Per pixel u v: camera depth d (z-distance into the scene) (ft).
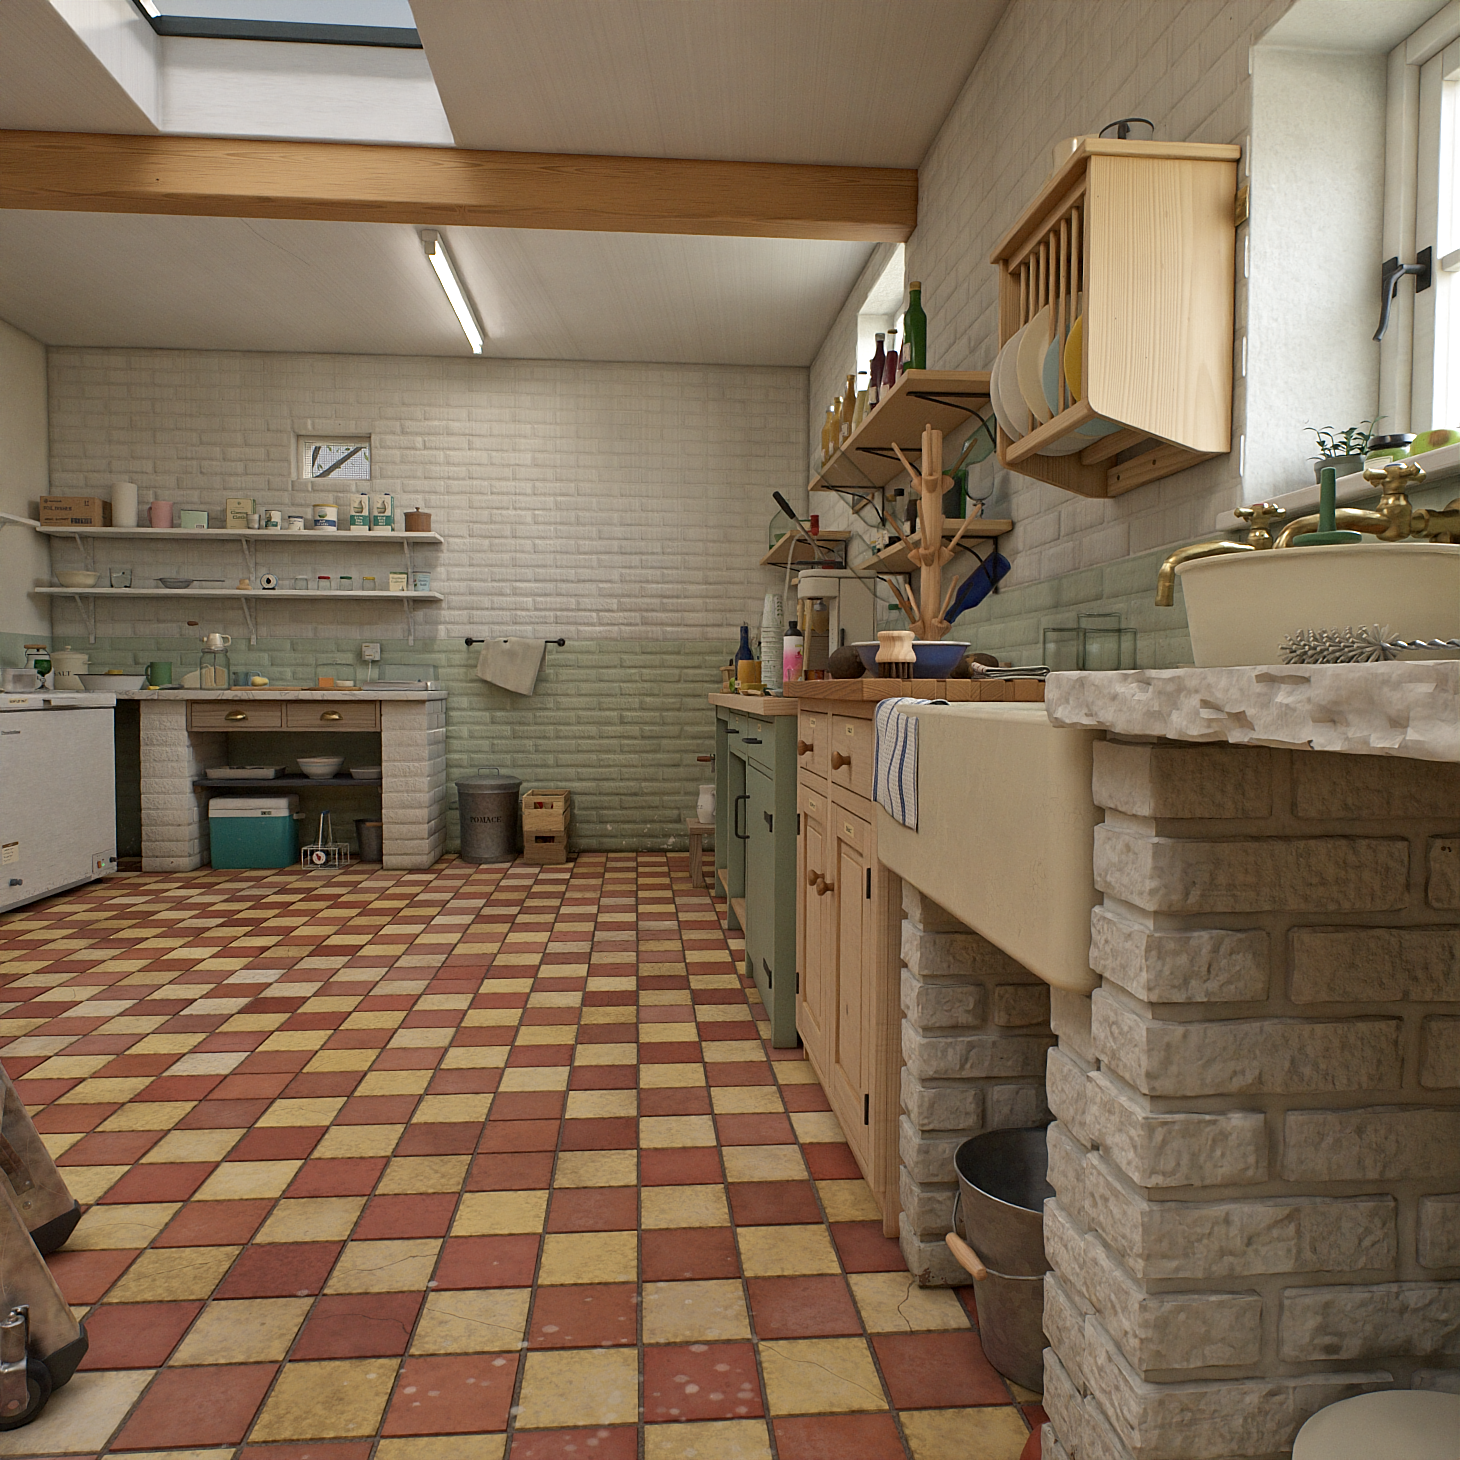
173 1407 4.325
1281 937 2.715
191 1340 4.773
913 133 10.902
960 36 9.274
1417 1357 2.790
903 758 4.758
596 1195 6.147
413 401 18.339
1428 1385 2.771
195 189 11.045
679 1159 6.625
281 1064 8.255
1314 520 3.881
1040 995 5.169
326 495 18.279
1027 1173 5.063
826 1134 7.000
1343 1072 2.715
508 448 18.499
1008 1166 5.052
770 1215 5.924
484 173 11.276
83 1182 6.280
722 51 9.507
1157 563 6.303
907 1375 4.549
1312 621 2.327
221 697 16.449
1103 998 2.919
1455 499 3.968
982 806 3.744
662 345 17.707
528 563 18.601
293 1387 4.453
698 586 18.859
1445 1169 2.750
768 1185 6.280
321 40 11.004
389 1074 8.052
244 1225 5.792
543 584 18.638
